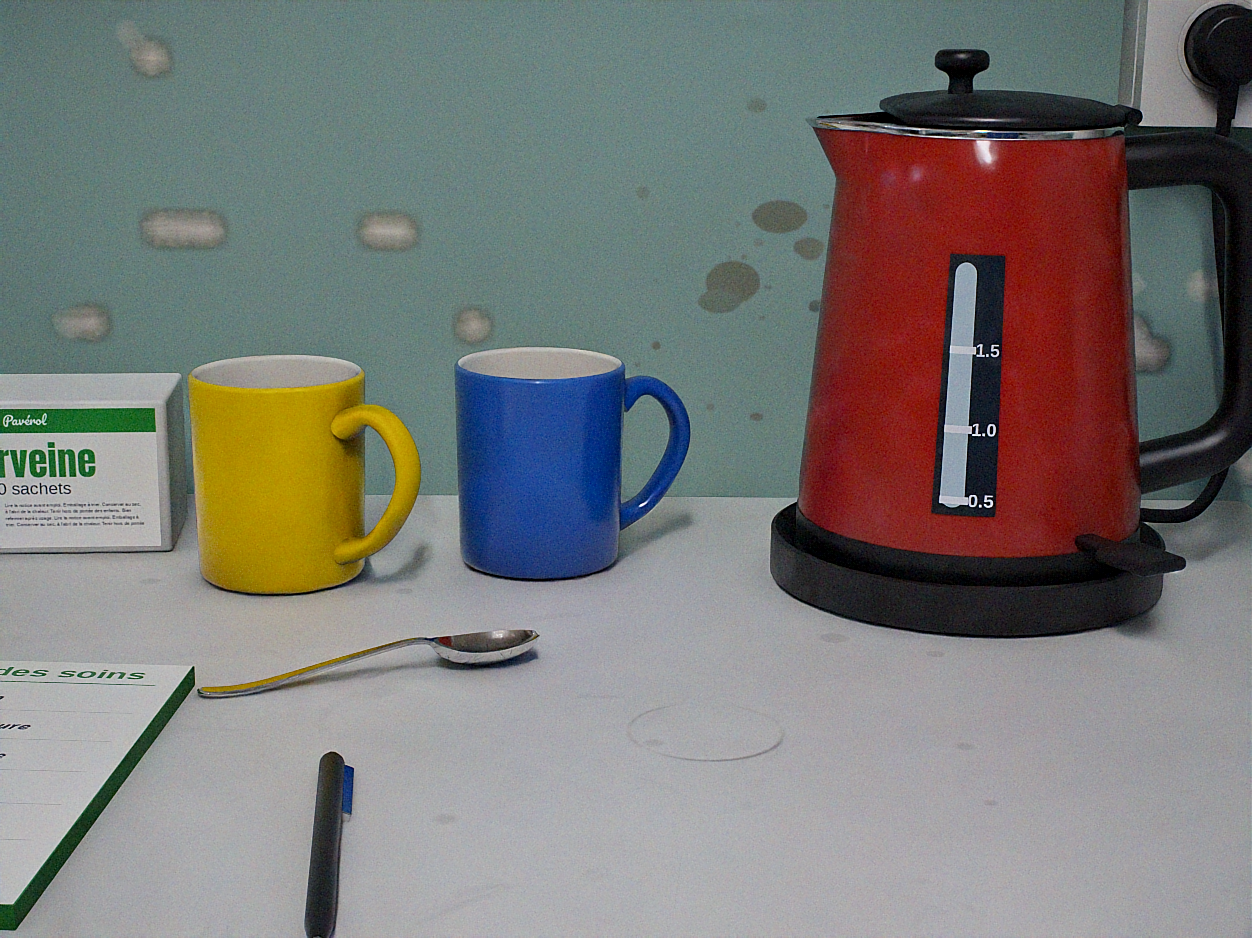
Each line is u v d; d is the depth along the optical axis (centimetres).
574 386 92.9
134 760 73.2
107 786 70.0
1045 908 63.3
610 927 61.8
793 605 92.3
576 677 82.8
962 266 86.7
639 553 99.9
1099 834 68.7
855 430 90.3
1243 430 94.1
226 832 68.0
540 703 79.9
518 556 94.7
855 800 71.2
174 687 78.8
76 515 98.1
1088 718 79.1
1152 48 102.4
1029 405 87.5
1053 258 86.8
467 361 97.3
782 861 66.4
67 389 99.2
